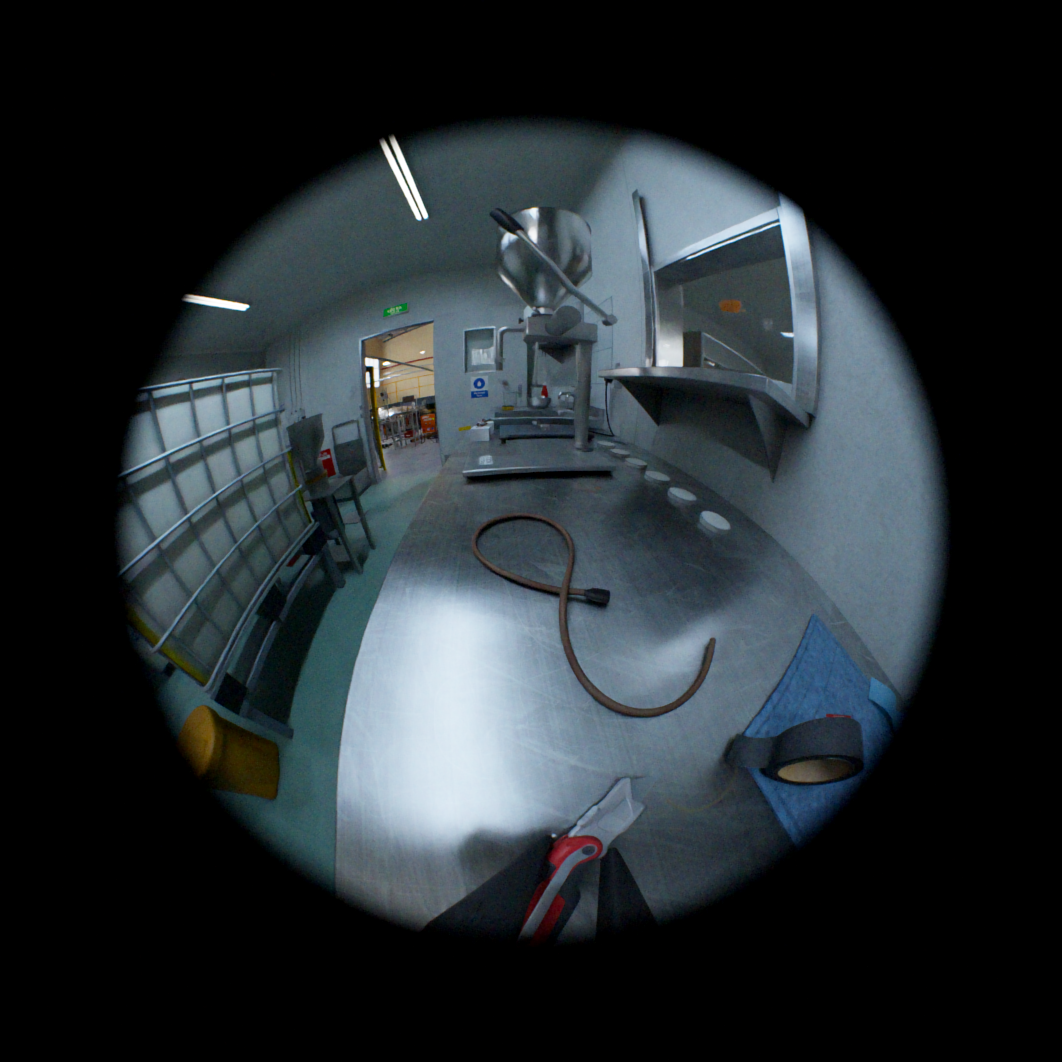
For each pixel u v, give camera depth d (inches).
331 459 97.89
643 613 8.25
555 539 12.42
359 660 5.97
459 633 7.60
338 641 36.03
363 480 101.83
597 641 7.38
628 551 11.54
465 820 2.25
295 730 14.95
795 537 10.04
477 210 18.98
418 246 31.47
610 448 29.96
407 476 119.64
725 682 5.05
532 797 3.05
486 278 63.39
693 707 4.69
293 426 29.46
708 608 8.01
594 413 47.11
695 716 4.40
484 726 4.88
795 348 4.90
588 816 2.23
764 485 13.05
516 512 14.80
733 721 3.70
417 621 7.85
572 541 11.92
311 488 40.03
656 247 11.16
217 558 10.97
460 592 9.25
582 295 11.14
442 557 11.07
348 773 2.40
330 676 28.50
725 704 4.35
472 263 54.11
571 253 9.58
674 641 6.99
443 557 11.08
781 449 10.30
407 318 68.52
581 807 2.70
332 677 28.50
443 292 64.28
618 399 36.93
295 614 38.16
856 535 4.09
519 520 14.00
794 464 9.37
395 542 67.89
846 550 4.96
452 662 6.61
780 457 10.70
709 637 6.81
